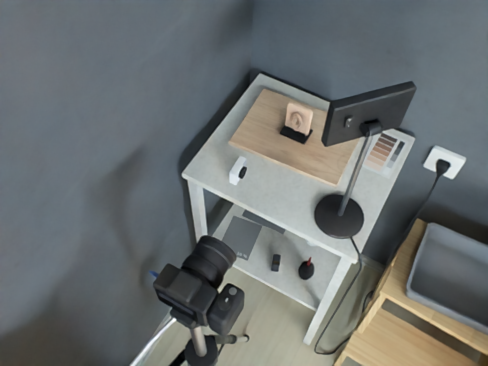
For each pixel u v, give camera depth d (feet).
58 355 3.451
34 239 2.588
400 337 4.631
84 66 2.336
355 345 4.581
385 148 3.824
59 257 2.890
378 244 5.515
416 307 4.016
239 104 4.049
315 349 5.105
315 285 4.671
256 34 4.030
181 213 4.424
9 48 1.893
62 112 2.340
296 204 3.535
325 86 4.076
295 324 5.501
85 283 3.337
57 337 3.316
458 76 3.358
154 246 4.185
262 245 4.888
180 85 3.309
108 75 2.537
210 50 3.485
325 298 4.126
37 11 1.936
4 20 1.816
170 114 3.365
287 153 3.735
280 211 3.501
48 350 3.282
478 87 3.344
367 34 3.478
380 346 4.581
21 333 2.883
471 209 4.298
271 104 4.004
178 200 4.215
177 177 3.970
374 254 5.726
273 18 3.809
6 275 2.507
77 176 2.688
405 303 4.032
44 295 2.927
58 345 3.383
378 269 5.839
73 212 2.812
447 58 3.297
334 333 5.456
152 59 2.849
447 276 4.160
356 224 3.413
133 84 2.786
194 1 2.987
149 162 3.400
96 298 3.600
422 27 3.219
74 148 2.551
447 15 3.069
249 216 5.062
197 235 4.545
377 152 3.801
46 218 2.601
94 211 3.020
